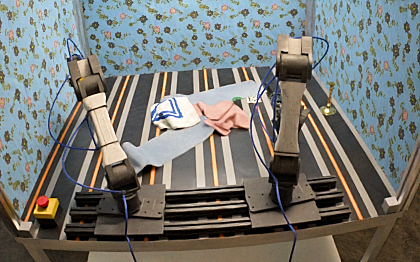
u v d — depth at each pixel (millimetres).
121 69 1749
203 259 1472
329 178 1007
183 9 1587
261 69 1759
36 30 1104
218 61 1762
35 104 1110
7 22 882
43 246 898
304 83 790
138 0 1541
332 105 1429
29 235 855
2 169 852
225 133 1275
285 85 800
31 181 1037
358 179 1030
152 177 1088
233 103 1428
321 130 1273
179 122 1323
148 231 855
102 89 876
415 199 1953
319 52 1610
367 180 1022
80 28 1564
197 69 1782
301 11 1620
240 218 892
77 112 1466
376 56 1036
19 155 969
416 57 794
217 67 1782
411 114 854
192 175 1091
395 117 950
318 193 952
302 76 781
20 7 960
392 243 1688
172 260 1470
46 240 865
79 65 909
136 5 1555
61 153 1210
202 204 942
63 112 1385
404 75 872
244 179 1013
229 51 1733
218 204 940
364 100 1168
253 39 1701
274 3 1592
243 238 885
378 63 1028
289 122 826
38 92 1138
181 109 1379
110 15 1572
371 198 953
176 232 871
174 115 1340
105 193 977
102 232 849
